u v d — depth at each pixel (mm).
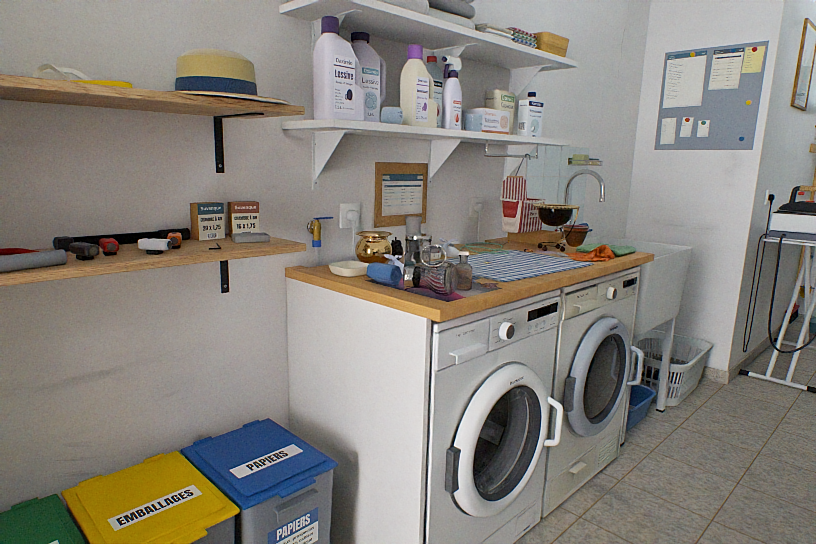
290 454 1436
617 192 3294
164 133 1367
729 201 3037
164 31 1329
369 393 1466
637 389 2786
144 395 1438
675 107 3168
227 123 1480
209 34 1408
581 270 1751
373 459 1490
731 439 2513
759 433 2577
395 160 1946
